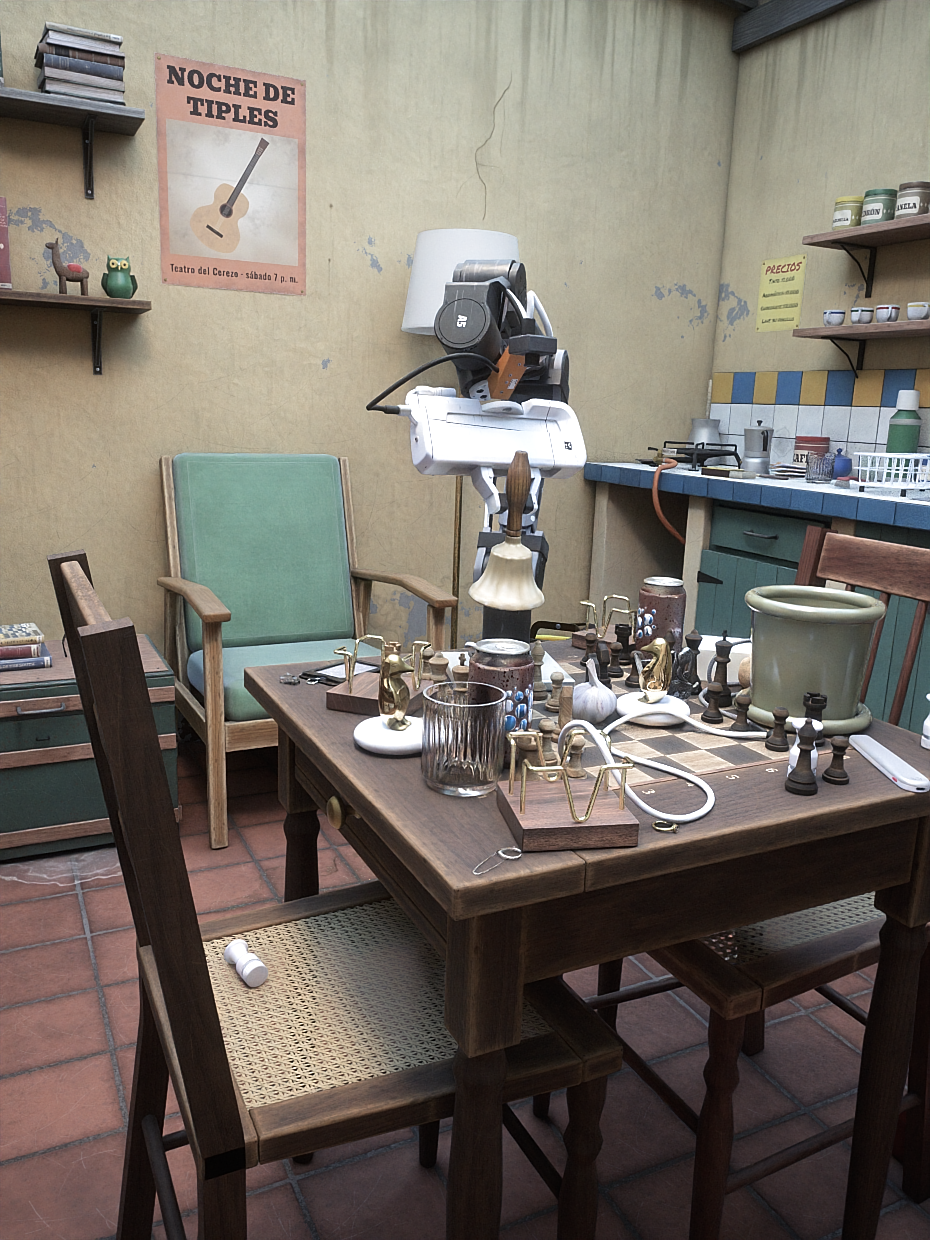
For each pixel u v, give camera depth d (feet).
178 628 9.248
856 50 10.030
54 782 7.499
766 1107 5.183
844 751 3.158
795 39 10.743
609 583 11.909
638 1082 5.340
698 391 12.303
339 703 3.710
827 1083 5.388
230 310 9.573
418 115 9.984
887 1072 3.629
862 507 8.031
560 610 12.081
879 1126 3.688
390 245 10.144
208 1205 2.765
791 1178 4.705
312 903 4.101
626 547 11.907
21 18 8.301
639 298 11.624
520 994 2.714
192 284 9.361
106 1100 5.055
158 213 9.100
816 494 8.464
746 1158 4.822
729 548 9.932
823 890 3.242
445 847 2.610
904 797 3.097
